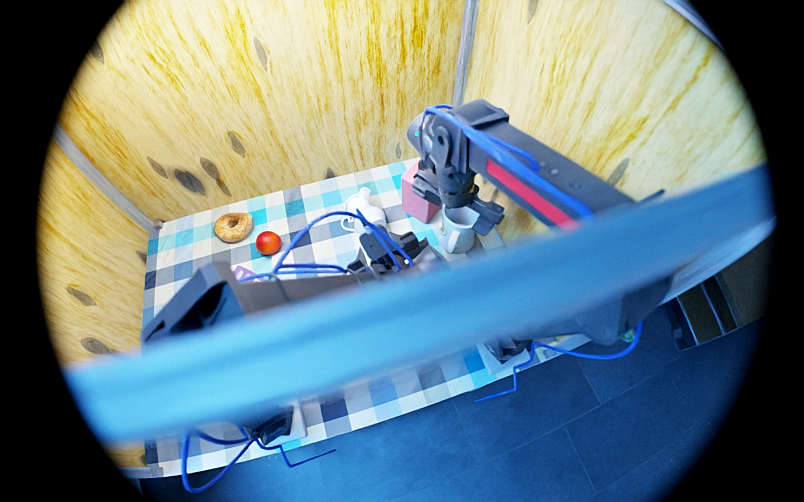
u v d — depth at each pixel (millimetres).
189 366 71
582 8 352
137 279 681
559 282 81
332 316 77
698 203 94
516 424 1318
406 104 735
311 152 766
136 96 513
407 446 1281
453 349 85
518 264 84
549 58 439
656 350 1458
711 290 1440
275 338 74
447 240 713
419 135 449
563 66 418
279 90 609
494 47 563
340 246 754
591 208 255
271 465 1234
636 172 357
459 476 1221
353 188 843
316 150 766
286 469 1228
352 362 71
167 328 239
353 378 72
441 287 80
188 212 792
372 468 1238
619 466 1210
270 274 298
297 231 776
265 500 1164
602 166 407
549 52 434
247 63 544
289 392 68
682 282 315
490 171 345
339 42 568
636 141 344
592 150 416
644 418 1304
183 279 710
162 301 682
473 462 1247
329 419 570
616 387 1380
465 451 1269
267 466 1231
